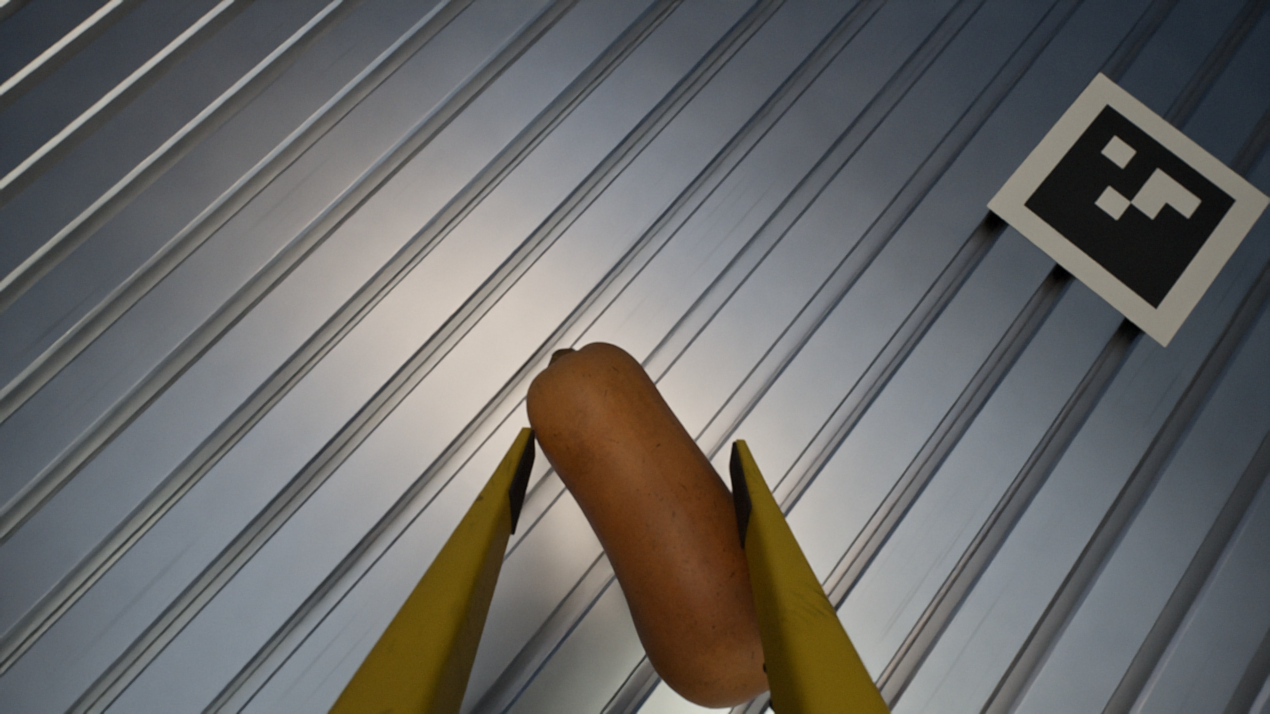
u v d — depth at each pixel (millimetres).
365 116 262
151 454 228
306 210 252
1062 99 279
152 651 225
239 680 217
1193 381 264
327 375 238
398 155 265
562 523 229
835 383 245
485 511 159
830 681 115
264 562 222
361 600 221
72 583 223
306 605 221
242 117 260
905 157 269
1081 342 253
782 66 276
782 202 262
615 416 192
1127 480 242
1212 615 232
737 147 280
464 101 276
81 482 225
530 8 277
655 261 253
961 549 233
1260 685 229
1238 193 272
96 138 255
